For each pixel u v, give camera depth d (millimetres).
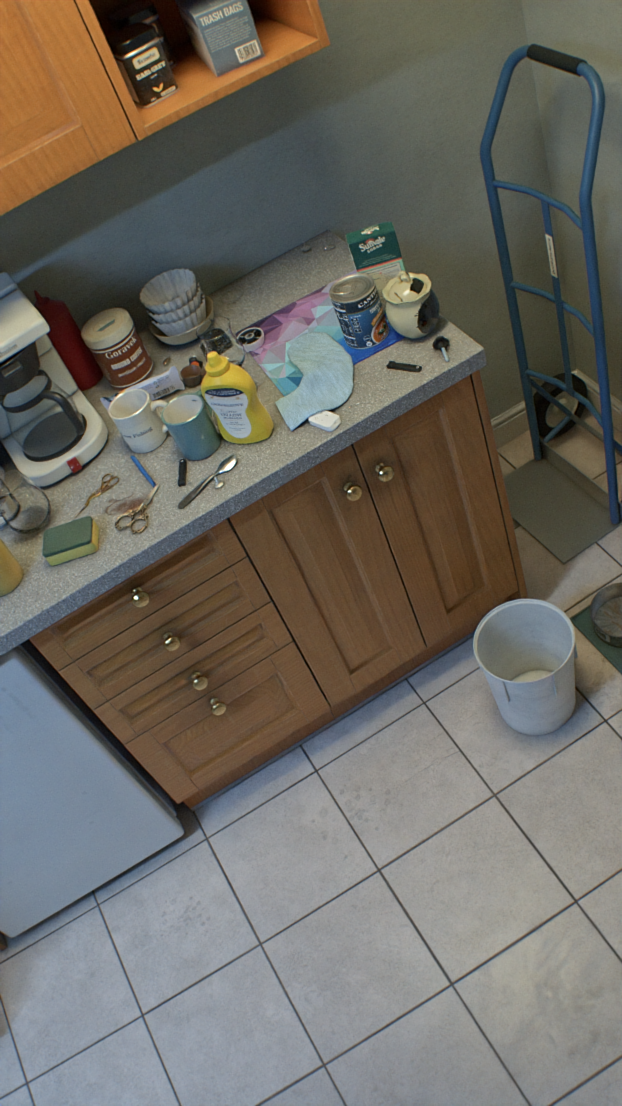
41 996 2173
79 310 2007
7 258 1864
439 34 1981
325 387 1785
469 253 2386
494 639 2226
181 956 2147
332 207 2132
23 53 1364
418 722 2363
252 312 2028
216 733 2136
